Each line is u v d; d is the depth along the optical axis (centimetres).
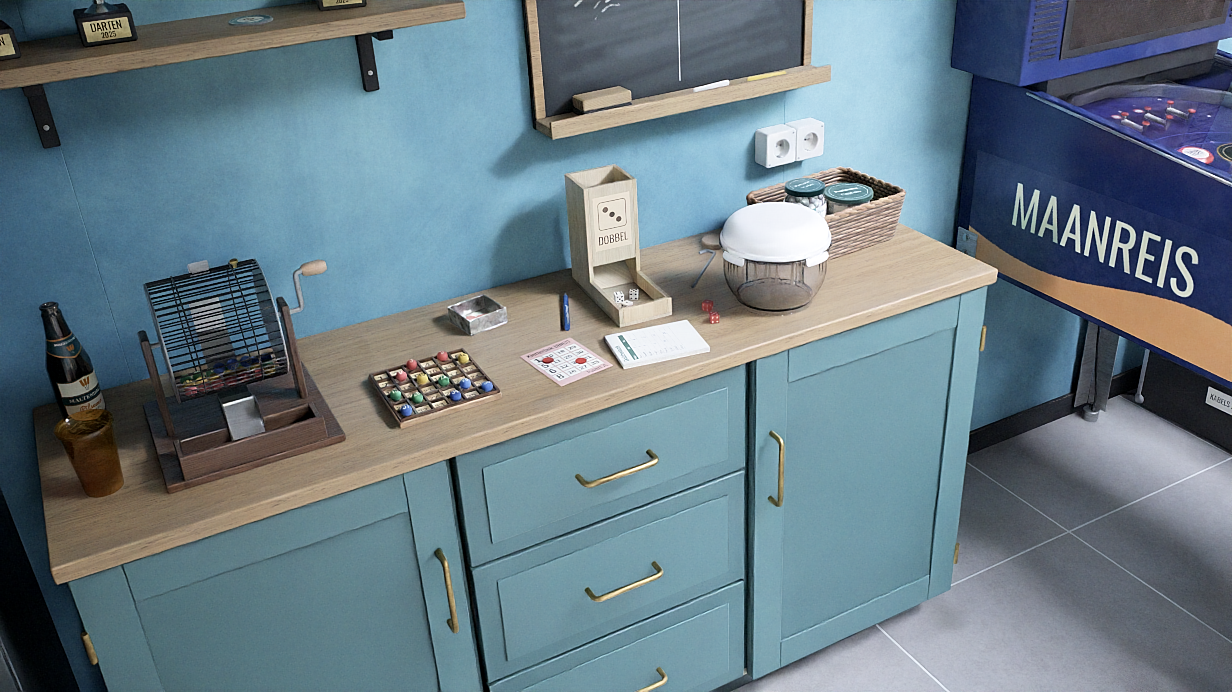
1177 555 257.5
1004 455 295.7
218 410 168.1
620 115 195.1
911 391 206.2
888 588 228.3
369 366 180.8
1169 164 203.4
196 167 172.6
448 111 188.4
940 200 253.6
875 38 225.6
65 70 143.5
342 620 165.4
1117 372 316.0
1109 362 300.2
